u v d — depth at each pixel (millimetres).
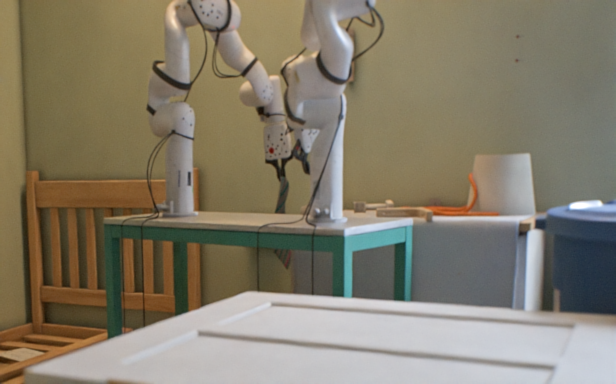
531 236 2464
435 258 2519
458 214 2627
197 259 3446
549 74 2721
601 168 2680
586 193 2712
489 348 1302
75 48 3675
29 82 3833
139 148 3573
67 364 1239
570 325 1438
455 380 1124
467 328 1454
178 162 2710
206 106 3381
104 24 3581
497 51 2793
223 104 3341
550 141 2746
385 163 3037
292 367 1216
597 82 2654
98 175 3702
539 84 2740
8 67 3768
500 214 2593
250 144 3303
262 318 1592
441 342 1352
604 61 2636
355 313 1618
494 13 2782
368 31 3005
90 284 3745
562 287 1776
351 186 3114
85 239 3787
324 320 1557
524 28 2741
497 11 2777
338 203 2346
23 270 3930
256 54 3239
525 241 2404
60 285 3836
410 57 2941
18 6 3805
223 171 3380
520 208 2590
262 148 3279
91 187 3664
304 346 1348
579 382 1074
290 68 2446
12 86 3798
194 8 2626
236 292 3423
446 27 2866
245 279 3394
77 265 3773
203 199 3445
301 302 1714
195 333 1450
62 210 3833
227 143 3354
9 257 3840
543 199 2780
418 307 1625
